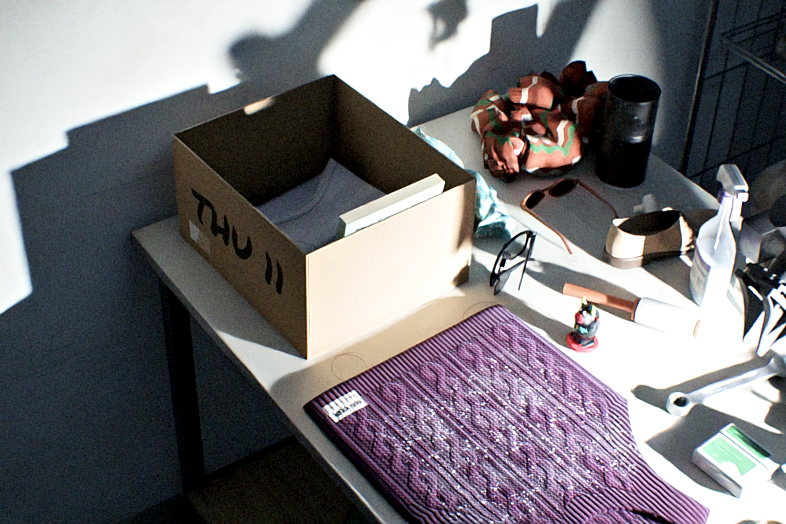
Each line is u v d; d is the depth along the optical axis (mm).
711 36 3019
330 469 1953
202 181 2185
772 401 2083
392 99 2601
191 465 2712
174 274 2273
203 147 2274
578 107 2543
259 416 2901
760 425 2041
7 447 2496
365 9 2428
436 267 2206
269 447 2878
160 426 2726
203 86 2303
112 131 2239
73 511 2710
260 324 2183
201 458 2718
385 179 2374
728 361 2152
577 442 1983
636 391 2092
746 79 3315
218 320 2187
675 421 2043
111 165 2278
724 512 1901
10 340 2356
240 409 2849
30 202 2216
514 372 2096
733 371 2134
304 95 2362
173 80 2257
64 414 2540
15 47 2032
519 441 1981
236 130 2303
